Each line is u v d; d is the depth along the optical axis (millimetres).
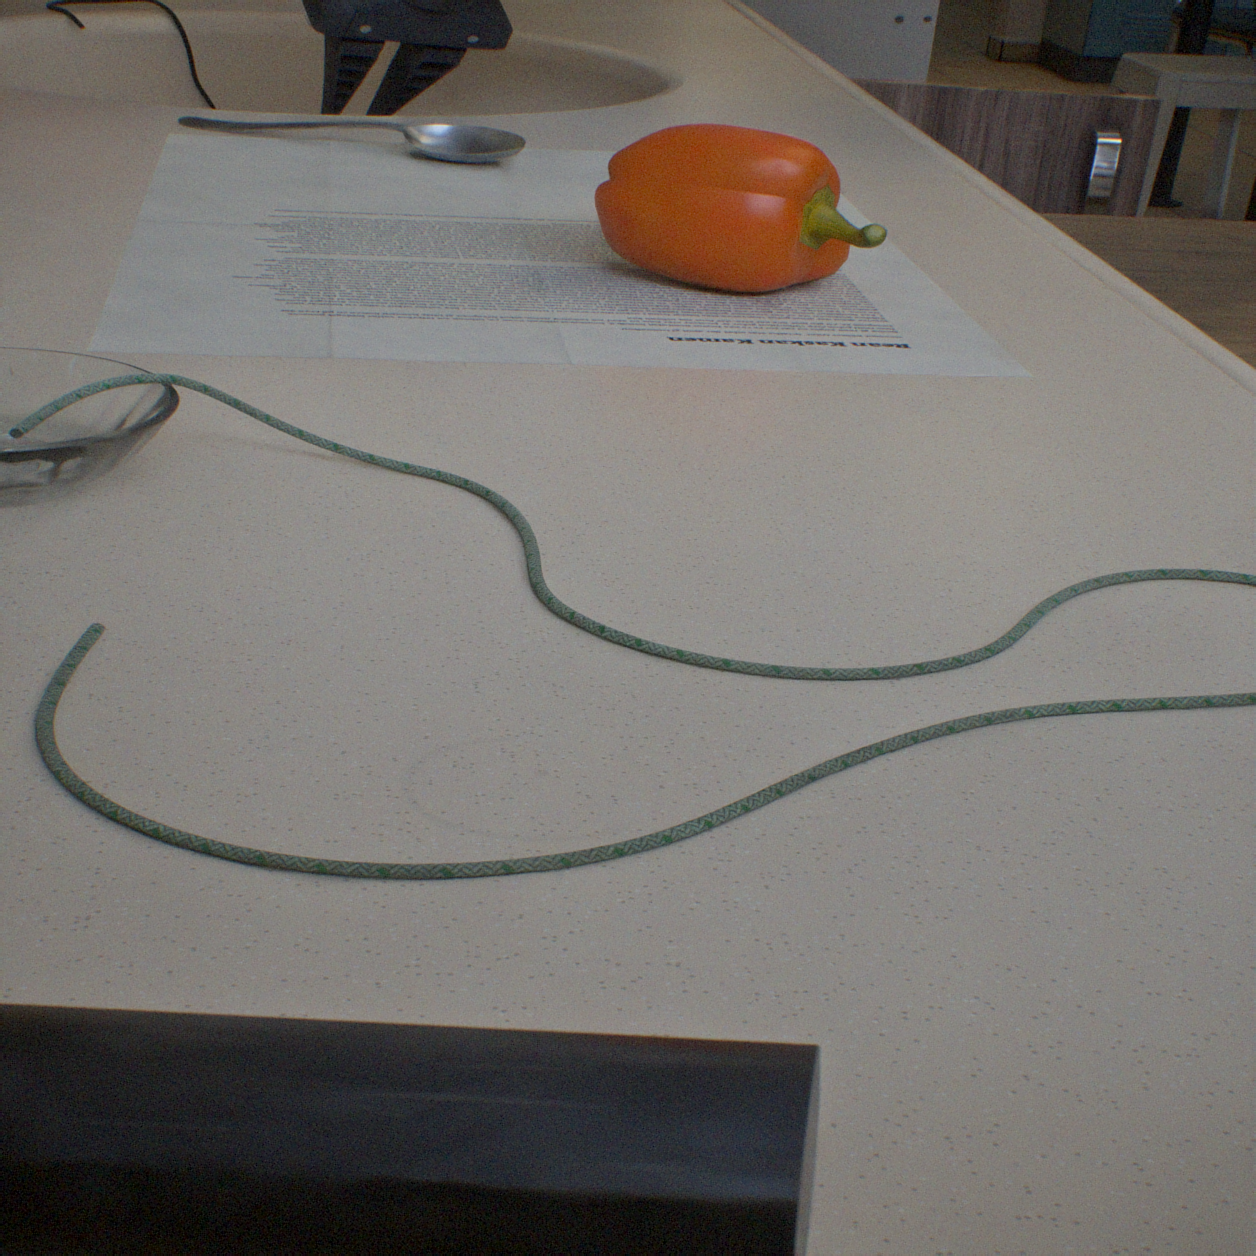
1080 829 448
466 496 617
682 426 691
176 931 390
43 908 395
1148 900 422
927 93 1673
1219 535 623
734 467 655
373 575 556
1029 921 411
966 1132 347
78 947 383
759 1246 115
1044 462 678
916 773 468
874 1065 363
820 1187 332
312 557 565
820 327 816
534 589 549
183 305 791
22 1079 125
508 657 513
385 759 459
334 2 1226
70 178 987
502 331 784
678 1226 116
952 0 8965
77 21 1480
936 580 576
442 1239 117
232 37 1546
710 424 694
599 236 939
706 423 695
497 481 630
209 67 1548
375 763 457
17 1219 120
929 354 789
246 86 1562
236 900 401
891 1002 382
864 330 816
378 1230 118
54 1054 128
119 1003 367
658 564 575
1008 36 7248
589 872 419
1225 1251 323
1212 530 627
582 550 582
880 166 1135
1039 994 387
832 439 687
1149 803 461
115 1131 122
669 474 645
